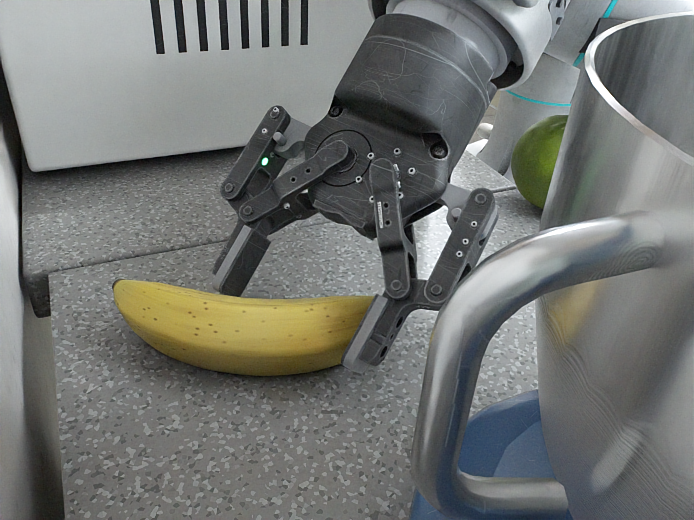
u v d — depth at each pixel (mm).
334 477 265
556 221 138
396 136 308
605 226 98
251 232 320
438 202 307
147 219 434
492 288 97
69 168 493
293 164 521
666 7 371
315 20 481
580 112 129
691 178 91
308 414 293
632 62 180
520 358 334
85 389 299
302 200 335
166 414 288
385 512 252
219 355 294
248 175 329
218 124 494
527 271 96
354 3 487
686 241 93
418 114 286
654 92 196
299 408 296
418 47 288
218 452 272
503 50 307
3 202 382
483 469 230
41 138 445
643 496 114
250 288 373
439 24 295
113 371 310
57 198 452
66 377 305
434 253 417
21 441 285
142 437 277
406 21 294
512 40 309
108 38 427
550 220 144
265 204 321
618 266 98
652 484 109
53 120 441
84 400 293
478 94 300
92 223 426
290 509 251
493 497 133
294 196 317
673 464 102
